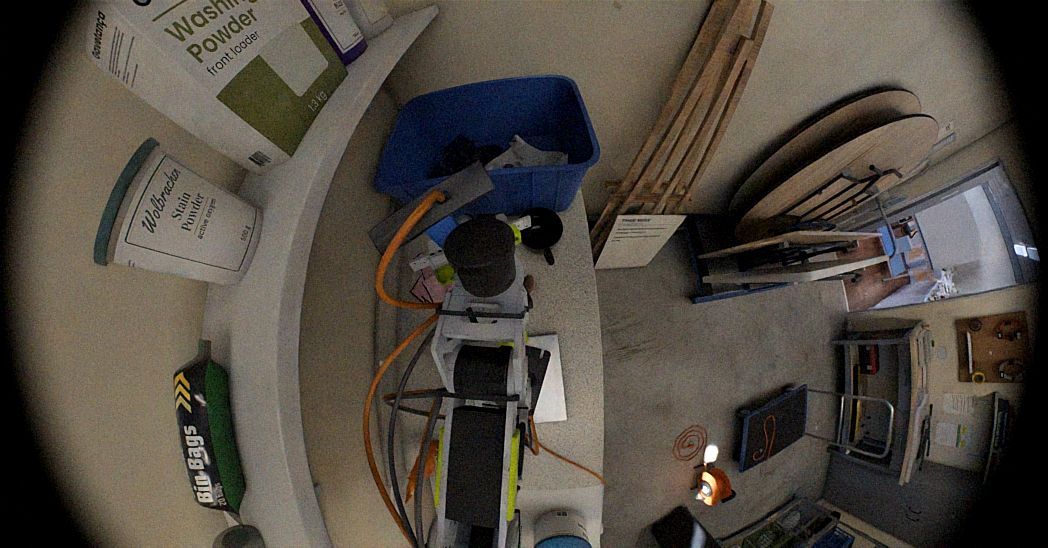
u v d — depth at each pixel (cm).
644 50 41.5
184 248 5.7
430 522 45.9
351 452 31.0
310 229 13.7
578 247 59.7
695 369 119.9
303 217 12.9
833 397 78.4
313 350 30.1
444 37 39.3
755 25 19.1
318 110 17.2
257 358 9.4
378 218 54.8
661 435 109.3
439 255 28.7
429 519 46.2
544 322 54.9
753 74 36.1
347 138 16.9
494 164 64.4
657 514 87.2
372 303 50.6
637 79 51.8
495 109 60.3
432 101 54.7
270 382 8.8
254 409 8.2
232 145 10.2
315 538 5.4
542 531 34.7
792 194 63.5
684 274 140.0
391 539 27.7
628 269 145.4
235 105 7.5
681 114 48.7
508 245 16.8
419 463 12.8
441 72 50.0
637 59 44.9
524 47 44.5
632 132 75.5
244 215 10.9
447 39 40.0
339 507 21.1
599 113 67.9
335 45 18.0
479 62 48.4
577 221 61.9
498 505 11.9
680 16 28.7
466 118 62.7
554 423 47.2
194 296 10.5
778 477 71.1
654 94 56.2
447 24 35.8
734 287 132.0
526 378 18.9
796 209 75.2
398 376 53.5
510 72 52.6
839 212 61.2
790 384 98.5
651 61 44.5
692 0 23.5
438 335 16.9
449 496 12.3
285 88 11.9
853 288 103.2
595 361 50.9
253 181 16.2
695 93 41.4
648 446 108.2
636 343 130.9
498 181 44.8
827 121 31.7
